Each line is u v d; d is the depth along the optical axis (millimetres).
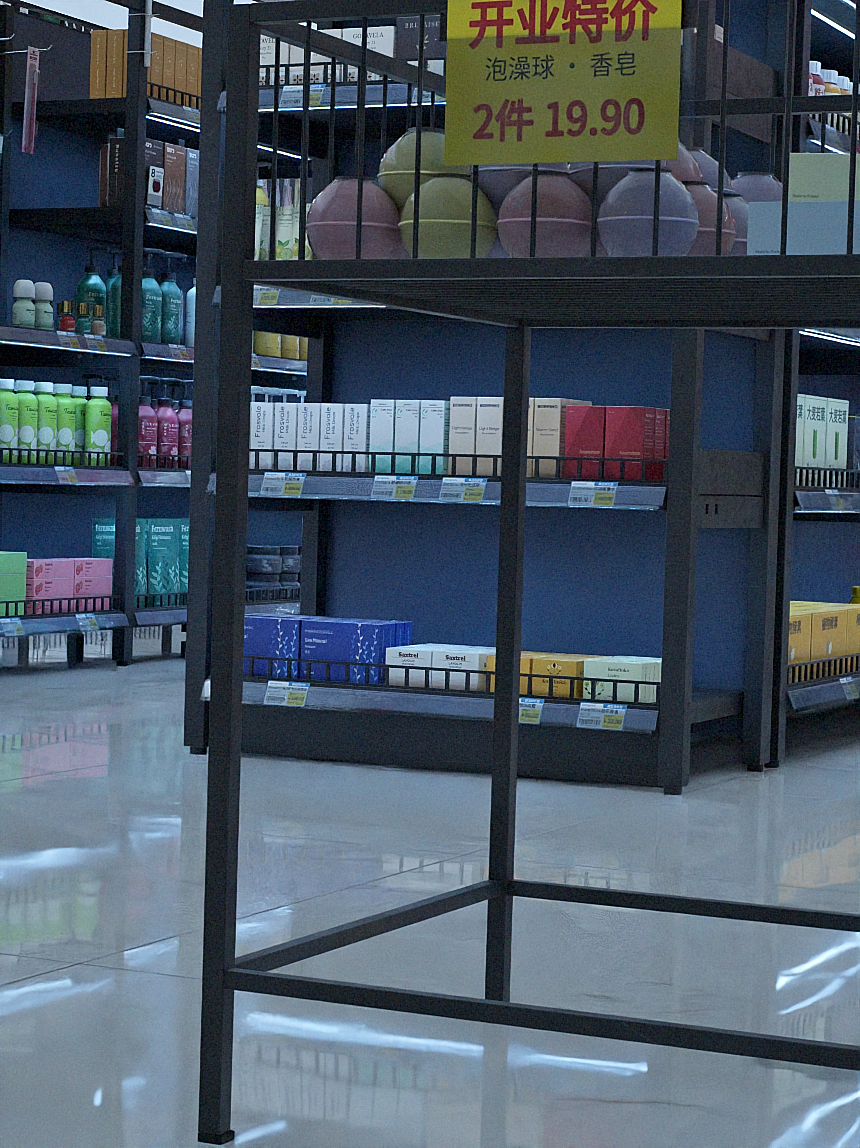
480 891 2001
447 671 3730
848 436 4364
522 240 1571
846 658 4315
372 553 4196
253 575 6283
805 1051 1471
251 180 1622
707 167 1705
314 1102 1759
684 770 3577
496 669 2035
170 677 5362
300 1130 1683
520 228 1570
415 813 3298
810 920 1933
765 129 3807
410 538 4166
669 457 3564
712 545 3946
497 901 2039
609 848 3034
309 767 3783
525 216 1567
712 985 2216
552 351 4052
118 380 5820
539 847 3024
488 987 2044
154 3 5617
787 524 3950
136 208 5584
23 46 5832
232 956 1644
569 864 2896
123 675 5377
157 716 4499
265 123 4006
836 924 1924
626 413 3622
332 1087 1804
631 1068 1891
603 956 2337
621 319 1986
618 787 3650
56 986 2126
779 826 3280
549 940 2411
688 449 3552
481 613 4115
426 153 1638
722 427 3934
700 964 2312
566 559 4050
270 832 3082
